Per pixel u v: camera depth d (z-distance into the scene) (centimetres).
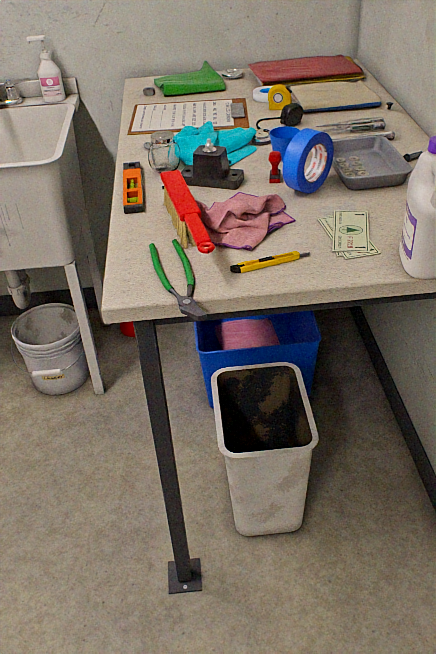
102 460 197.9
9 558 172.8
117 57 204.9
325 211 128.4
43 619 158.8
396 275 109.0
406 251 107.7
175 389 221.2
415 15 157.9
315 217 126.7
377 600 157.7
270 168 146.1
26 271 250.0
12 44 200.2
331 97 174.0
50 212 176.6
